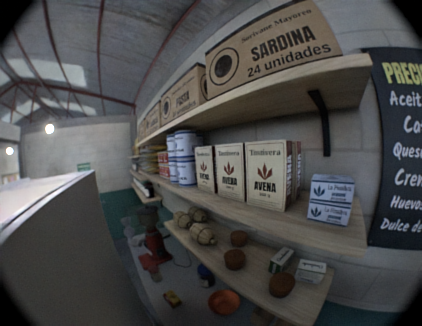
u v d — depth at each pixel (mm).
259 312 466
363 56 77
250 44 245
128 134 2631
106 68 1632
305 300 231
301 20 140
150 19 878
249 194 361
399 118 128
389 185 175
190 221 765
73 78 1653
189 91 473
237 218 320
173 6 750
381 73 135
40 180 372
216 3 726
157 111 772
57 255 89
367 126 228
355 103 218
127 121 2589
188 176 598
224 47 305
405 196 124
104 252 377
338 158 318
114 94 2598
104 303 149
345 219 172
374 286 136
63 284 67
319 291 241
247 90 253
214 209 388
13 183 183
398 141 143
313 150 382
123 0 538
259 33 218
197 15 884
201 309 559
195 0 680
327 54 135
